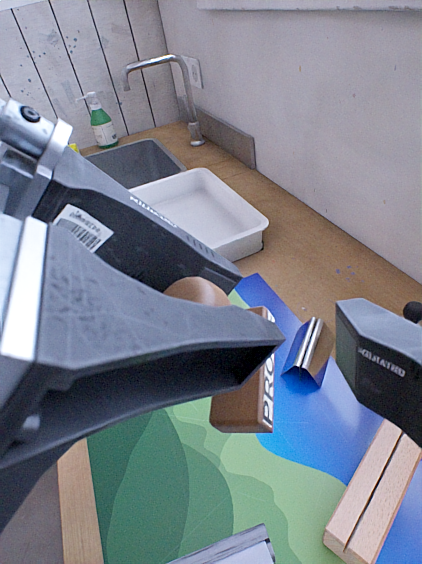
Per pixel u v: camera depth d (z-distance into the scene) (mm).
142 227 127
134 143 1334
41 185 99
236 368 123
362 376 103
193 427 459
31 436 57
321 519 364
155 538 373
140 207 129
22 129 96
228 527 371
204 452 433
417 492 370
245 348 119
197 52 1103
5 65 1188
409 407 92
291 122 773
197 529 374
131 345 60
